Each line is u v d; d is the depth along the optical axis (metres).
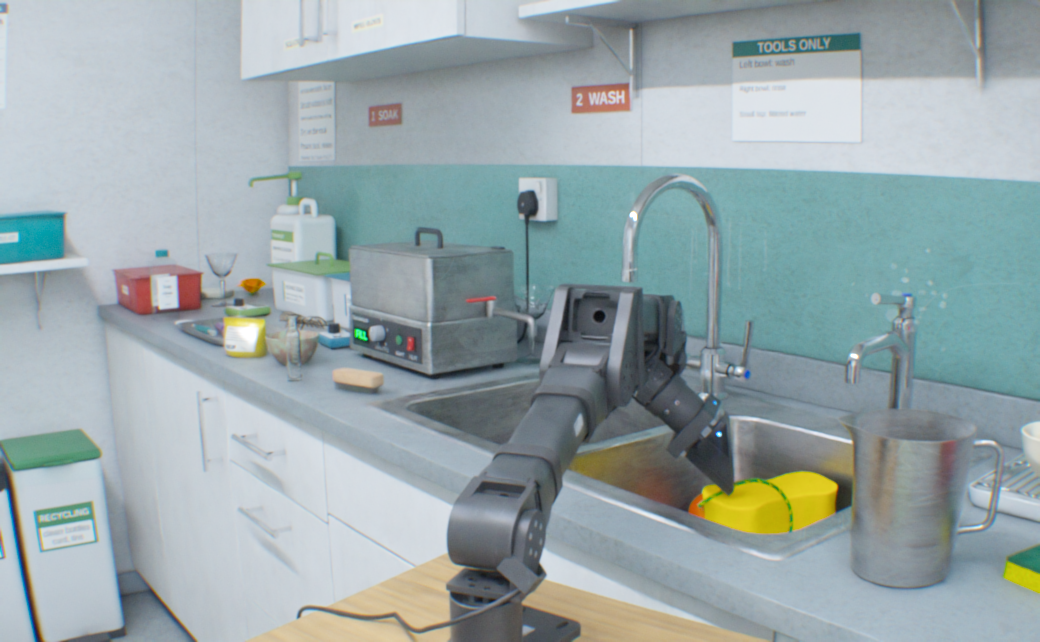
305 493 1.642
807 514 1.279
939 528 0.833
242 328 1.919
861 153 1.440
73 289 2.595
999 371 1.289
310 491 1.625
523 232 2.099
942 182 1.331
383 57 2.011
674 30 1.707
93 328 2.647
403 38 1.808
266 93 2.899
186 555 2.271
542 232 2.050
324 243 2.668
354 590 1.540
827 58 1.461
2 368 2.481
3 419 2.495
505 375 1.766
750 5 1.528
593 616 0.896
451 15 1.680
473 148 2.216
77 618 2.405
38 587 2.331
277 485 1.738
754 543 0.971
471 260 1.733
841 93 1.450
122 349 2.519
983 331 1.304
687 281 1.748
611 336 1.032
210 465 2.026
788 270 1.570
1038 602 0.790
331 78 2.491
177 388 2.150
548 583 0.971
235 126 2.851
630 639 0.848
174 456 2.235
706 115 1.674
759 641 0.835
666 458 1.396
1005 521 0.996
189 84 2.738
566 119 1.960
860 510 0.870
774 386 1.601
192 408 2.078
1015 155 1.237
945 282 1.346
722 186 1.660
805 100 1.505
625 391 1.007
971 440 0.830
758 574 0.900
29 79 2.425
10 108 2.403
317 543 1.630
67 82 2.499
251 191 2.914
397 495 1.388
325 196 2.799
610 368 0.987
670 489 1.406
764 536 0.989
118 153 2.630
